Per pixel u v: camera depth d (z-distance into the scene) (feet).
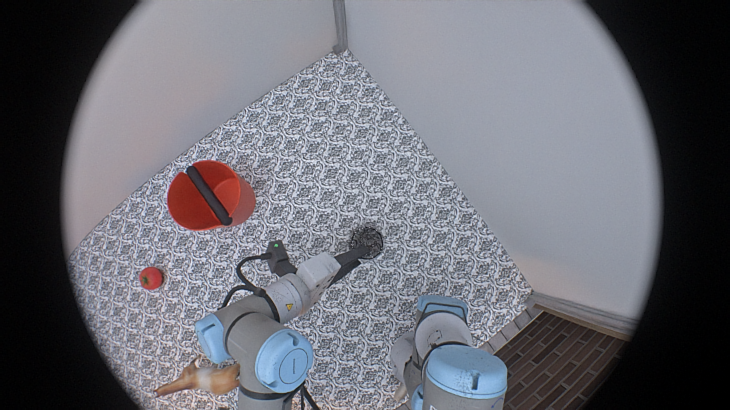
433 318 1.340
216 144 2.212
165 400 1.924
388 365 1.974
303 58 2.173
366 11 1.646
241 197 1.791
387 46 1.723
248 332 0.923
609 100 0.712
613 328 1.197
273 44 1.841
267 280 2.063
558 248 1.426
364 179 2.164
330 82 2.278
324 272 1.327
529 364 3.862
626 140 0.731
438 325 1.280
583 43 0.675
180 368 1.967
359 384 1.956
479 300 2.034
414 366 1.466
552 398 2.984
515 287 2.044
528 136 1.147
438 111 1.701
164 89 1.561
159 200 2.152
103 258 2.086
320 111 2.243
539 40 0.809
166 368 1.965
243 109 2.252
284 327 0.944
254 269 2.075
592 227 1.096
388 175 2.168
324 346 1.996
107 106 1.348
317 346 1.996
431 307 1.446
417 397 1.331
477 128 1.453
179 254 2.092
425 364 0.960
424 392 0.783
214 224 1.981
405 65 1.689
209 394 1.940
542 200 1.322
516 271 2.060
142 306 2.034
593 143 0.863
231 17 1.445
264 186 2.162
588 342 3.359
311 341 2.001
